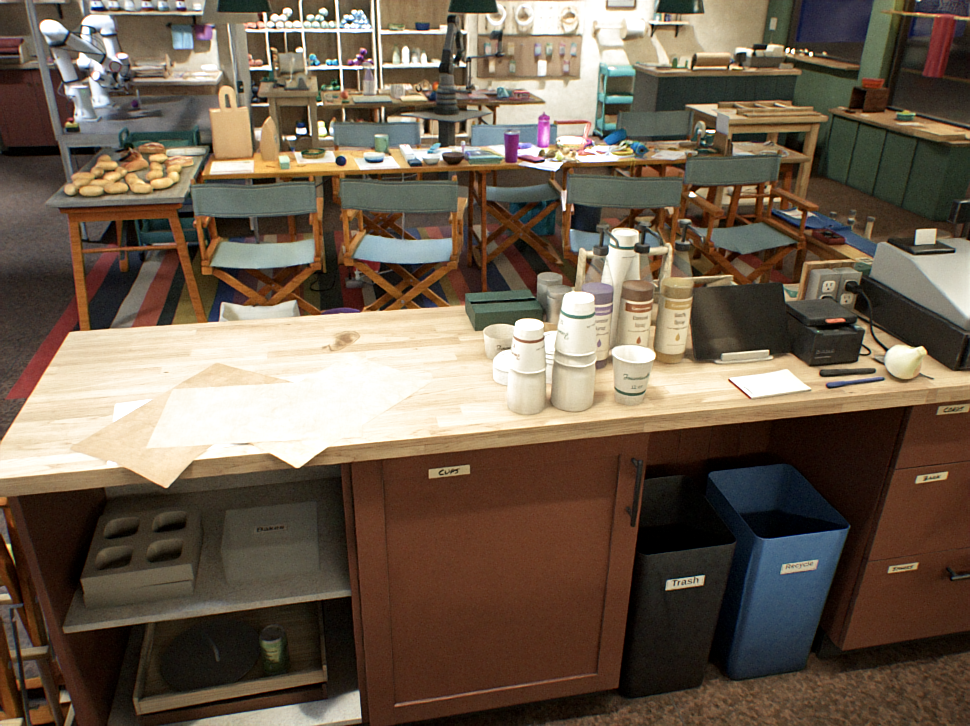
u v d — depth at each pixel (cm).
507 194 513.7
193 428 157.1
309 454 150.1
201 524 190.4
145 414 162.0
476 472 165.7
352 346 192.5
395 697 189.9
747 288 189.3
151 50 792.3
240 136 442.3
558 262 517.5
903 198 653.1
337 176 428.7
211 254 387.2
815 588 207.1
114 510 201.3
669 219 553.0
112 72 605.7
